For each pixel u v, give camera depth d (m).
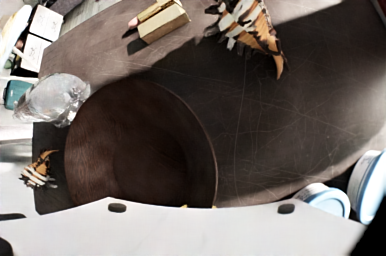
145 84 0.152
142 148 0.192
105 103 0.196
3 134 0.777
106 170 0.210
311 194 0.061
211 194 0.099
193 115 0.119
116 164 0.209
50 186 0.277
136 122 0.201
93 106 0.198
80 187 0.192
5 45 0.544
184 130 0.151
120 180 0.200
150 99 0.168
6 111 1.760
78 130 0.206
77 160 0.205
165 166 0.171
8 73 1.832
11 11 1.858
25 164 0.912
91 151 0.212
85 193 0.189
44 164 0.266
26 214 0.325
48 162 0.275
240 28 0.103
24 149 1.547
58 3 1.936
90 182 0.199
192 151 0.146
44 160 0.274
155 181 0.173
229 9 0.097
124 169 0.200
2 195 0.389
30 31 1.756
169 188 0.162
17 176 0.636
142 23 0.206
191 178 0.145
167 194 0.161
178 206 0.142
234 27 0.106
